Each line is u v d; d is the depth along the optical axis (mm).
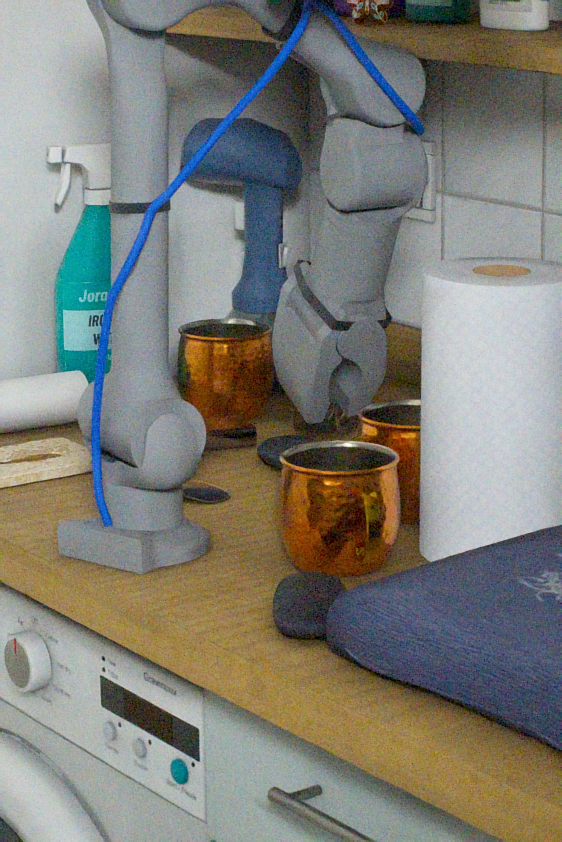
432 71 2169
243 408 2107
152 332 1671
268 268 2215
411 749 1353
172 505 1706
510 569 1498
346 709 1404
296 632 1512
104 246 2125
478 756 1324
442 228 2198
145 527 1699
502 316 1609
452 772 1323
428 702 1412
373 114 1706
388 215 1767
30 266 2176
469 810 1315
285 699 1460
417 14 1961
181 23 2119
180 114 2246
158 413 1656
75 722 1819
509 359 1618
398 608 1438
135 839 1782
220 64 2262
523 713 1336
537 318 1614
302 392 1851
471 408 1635
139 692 1722
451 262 1698
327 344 1808
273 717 1475
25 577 1736
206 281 2312
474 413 1635
